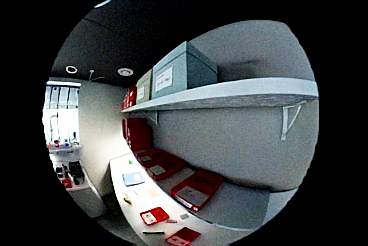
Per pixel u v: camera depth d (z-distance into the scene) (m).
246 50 0.279
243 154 0.320
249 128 0.312
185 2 0.177
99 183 0.791
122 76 1.126
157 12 0.245
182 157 0.616
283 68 0.149
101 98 1.180
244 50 0.287
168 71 0.312
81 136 0.746
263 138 0.257
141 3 0.134
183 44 0.247
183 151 0.609
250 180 0.259
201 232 0.178
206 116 0.481
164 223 0.303
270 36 0.130
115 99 1.491
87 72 0.626
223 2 0.121
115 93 1.478
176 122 0.661
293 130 0.133
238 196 0.220
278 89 0.073
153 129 0.942
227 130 0.391
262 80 0.094
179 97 0.236
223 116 0.409
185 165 0.593
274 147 0.207
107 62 0.646
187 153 0.581
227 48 0.355
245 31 0.239
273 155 0.202
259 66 0.251
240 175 0.309
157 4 0.176
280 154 0.172
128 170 1.111
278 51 0.136
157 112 0.871
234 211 0.138
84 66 0.471
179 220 0.358
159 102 0.312
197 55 0.281
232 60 0.349
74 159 0.462
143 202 0.545
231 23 0.280
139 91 0.565
